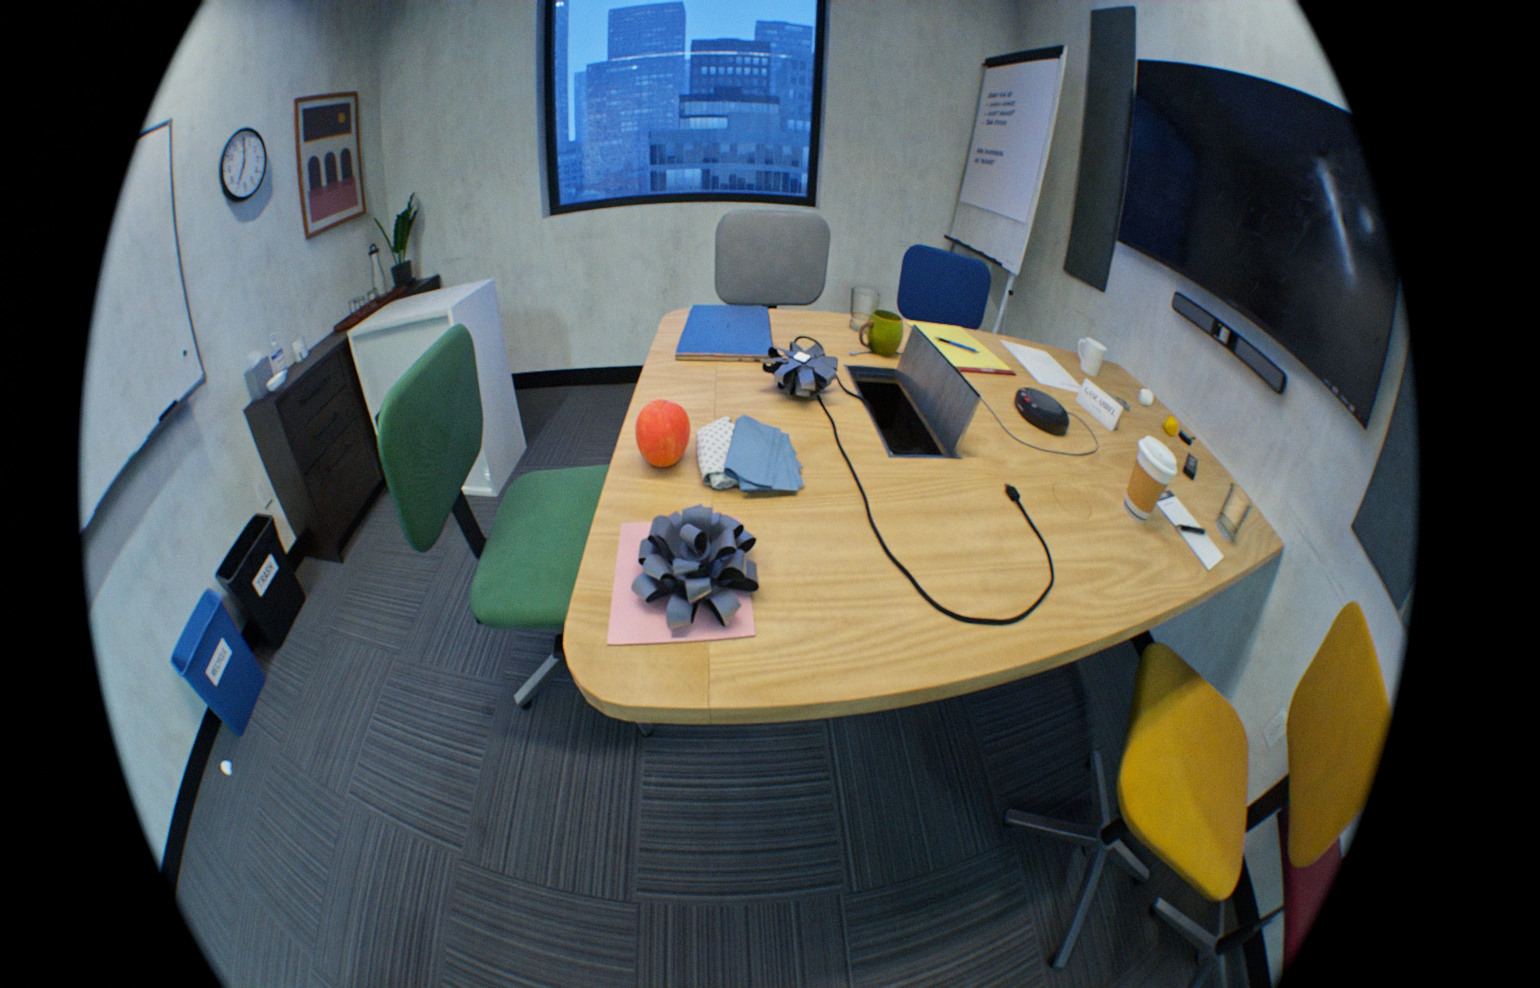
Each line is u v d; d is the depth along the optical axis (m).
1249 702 0.516
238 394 0.779
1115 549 0.496
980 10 1.382
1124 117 0.914
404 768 0.791
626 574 0.455
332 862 0.488
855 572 0.475
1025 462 0.661
